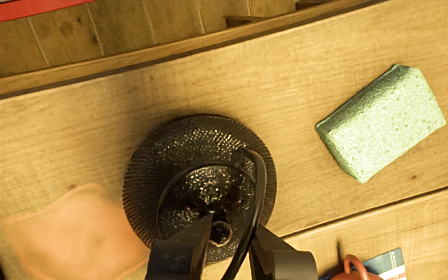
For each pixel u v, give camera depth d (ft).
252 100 1.064
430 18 1.107
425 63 1.151
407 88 1.050
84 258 1.104
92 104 0.969
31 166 0.986
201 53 0.995
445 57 1.159
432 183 1.306
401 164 1.254
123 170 1.045
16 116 0.940
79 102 0.960
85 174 1.024
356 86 1.125
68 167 1.008
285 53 1.042
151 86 0.987
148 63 1.008
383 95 1.051
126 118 1.000
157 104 1.006
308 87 1.091
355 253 1.334
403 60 1.132
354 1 2.101
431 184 1.307
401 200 1.328
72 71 1.887
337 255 1.320
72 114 0.966
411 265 1.406
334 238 1.294
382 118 1.065
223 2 3.366
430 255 1.410
